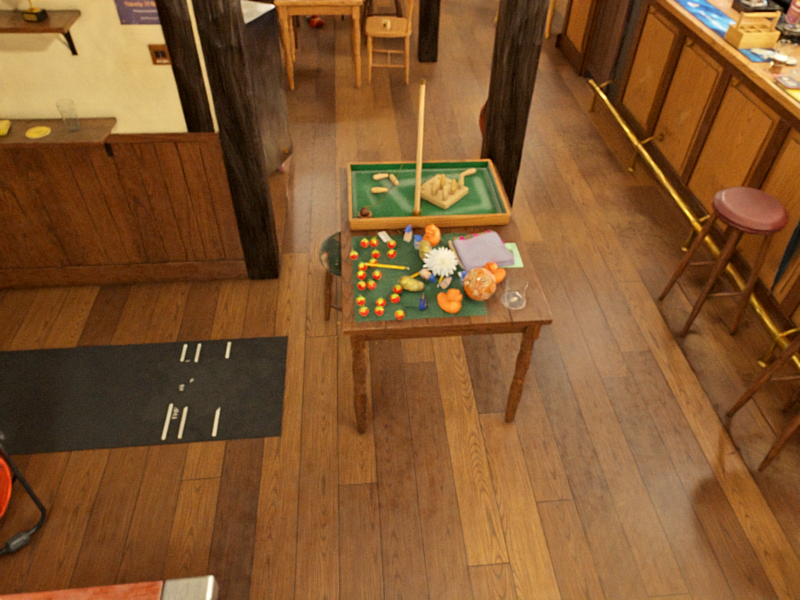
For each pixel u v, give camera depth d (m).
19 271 3.176
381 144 4.541
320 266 3.484
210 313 3.174
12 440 2.572
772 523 2.429
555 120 4.933
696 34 3.767
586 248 3.700
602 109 5.113
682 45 3.944
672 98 4.088
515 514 2.416
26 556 2.225
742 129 3.374
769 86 3.025
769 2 3.837
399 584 2.201
